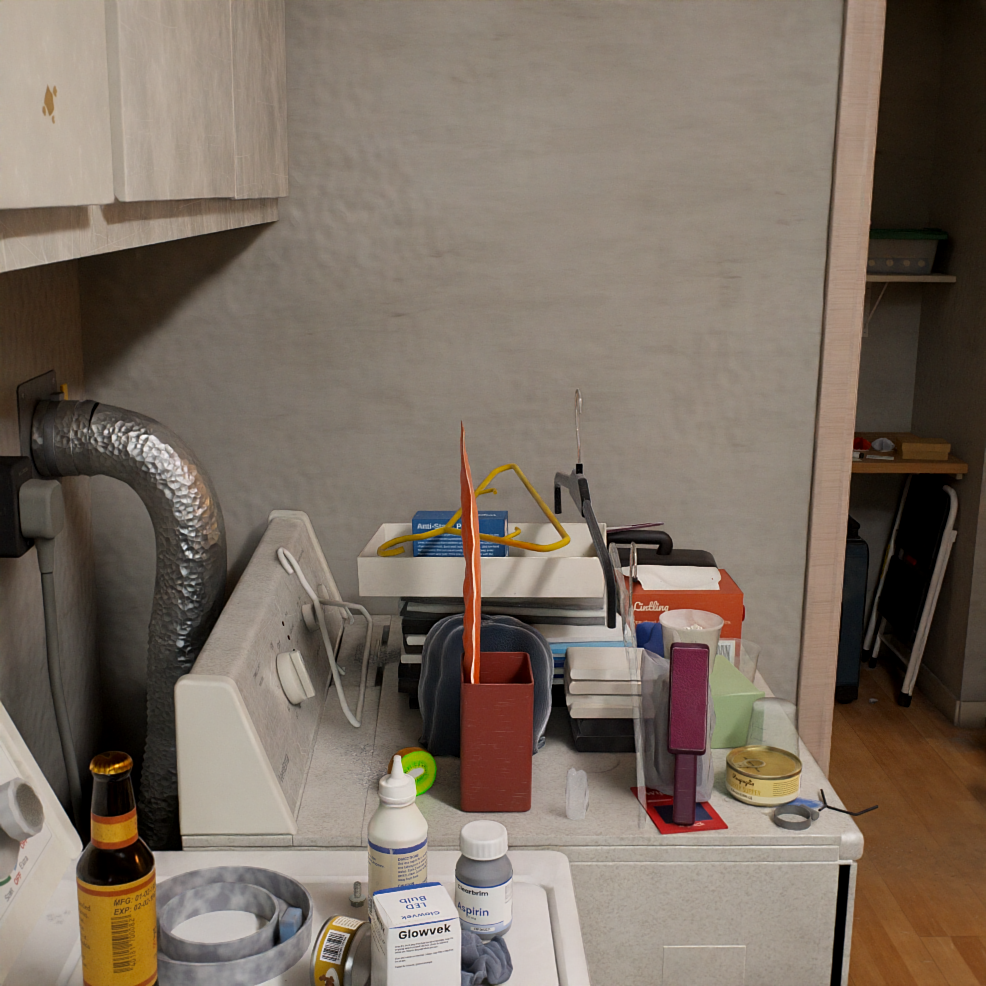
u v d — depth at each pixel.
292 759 1.503
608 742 1.594
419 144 1.994
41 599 1.848
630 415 2.095
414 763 1.467
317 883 1.300
